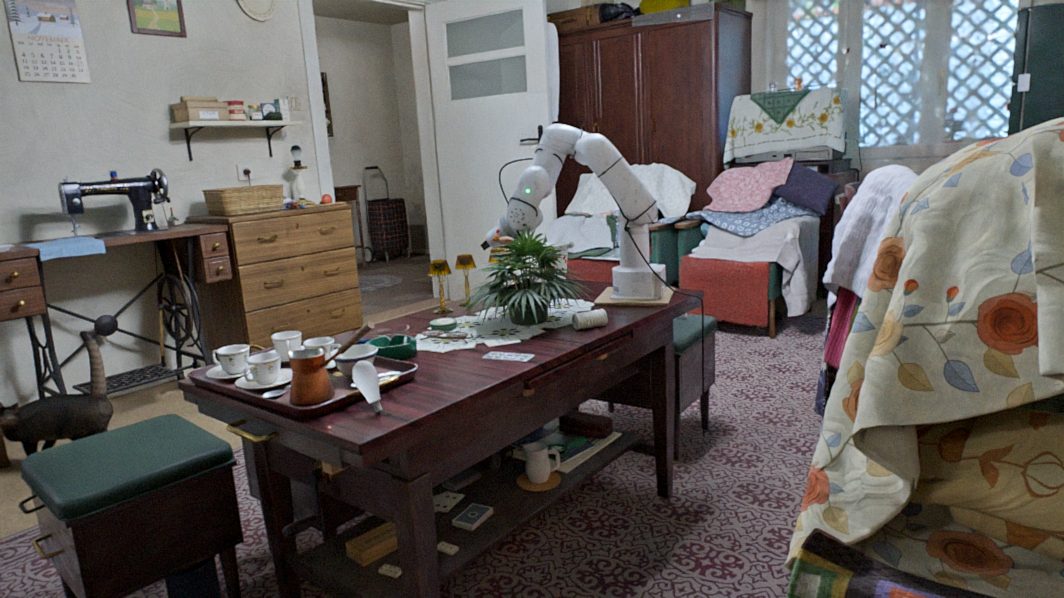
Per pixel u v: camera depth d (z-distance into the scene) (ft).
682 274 12.053
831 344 6.503
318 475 4.351
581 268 12.608
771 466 7.052
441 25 14.630
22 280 8.296
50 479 4.590
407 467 3.843
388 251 23.972
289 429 3.798
